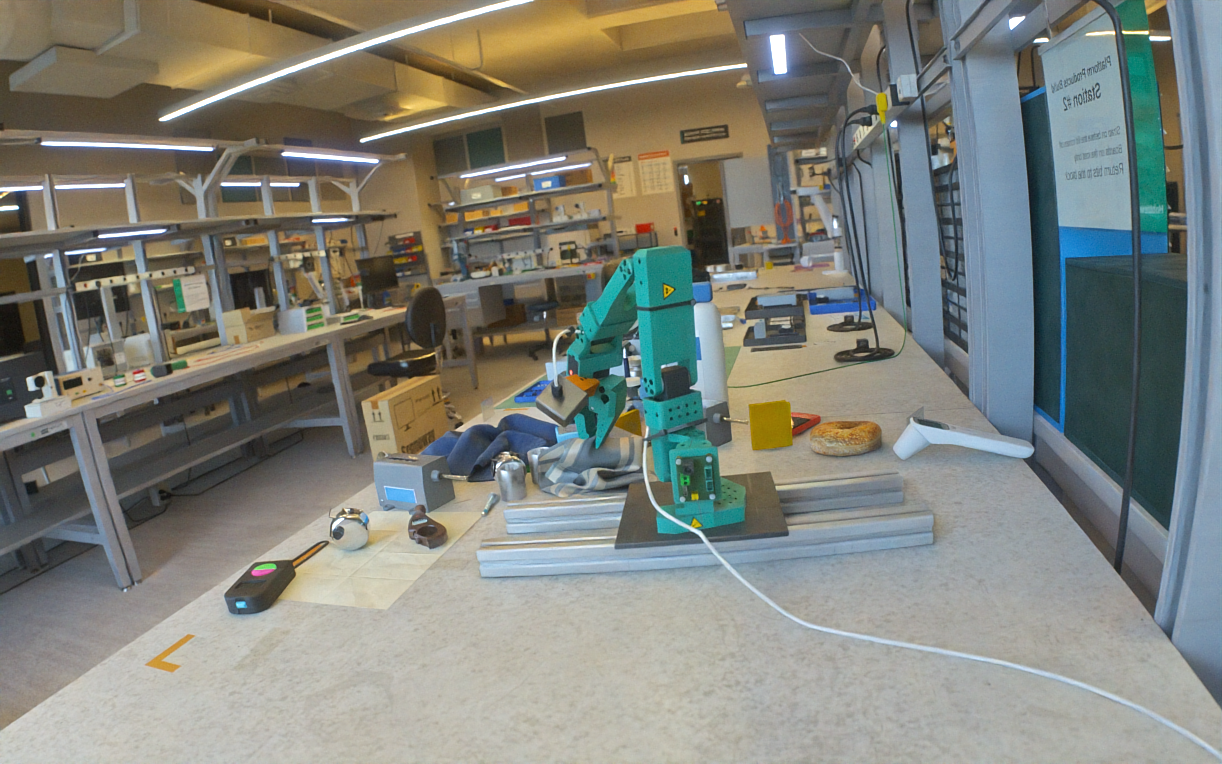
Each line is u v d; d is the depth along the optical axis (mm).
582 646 530
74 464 5010
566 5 6710
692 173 15480
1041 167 801
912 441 804
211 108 7280
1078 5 584
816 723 402
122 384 2840
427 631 575
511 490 865
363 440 4662
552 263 7787
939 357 1548
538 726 437
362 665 528
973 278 967
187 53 4690
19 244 2740
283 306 4896
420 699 477
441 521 827
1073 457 757
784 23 1456
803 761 371
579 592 618
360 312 4783
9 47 3342
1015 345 895
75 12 3558
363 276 5411
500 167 6884
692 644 513
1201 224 350
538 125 10052
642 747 405
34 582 2652
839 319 1984
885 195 2014
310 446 4674
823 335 1759
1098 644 411
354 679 508
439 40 7249
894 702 407
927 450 846
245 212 7899
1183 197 7243
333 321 4632
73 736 427
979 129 840
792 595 562
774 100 2556
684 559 636
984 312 925
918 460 817
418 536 750
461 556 723
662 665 491
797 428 984
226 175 4133
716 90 9307
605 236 9883
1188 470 386
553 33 7645
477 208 7655
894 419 992
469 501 887
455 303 5646
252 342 4155
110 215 5969
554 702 462
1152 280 541
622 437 911
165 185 6663
